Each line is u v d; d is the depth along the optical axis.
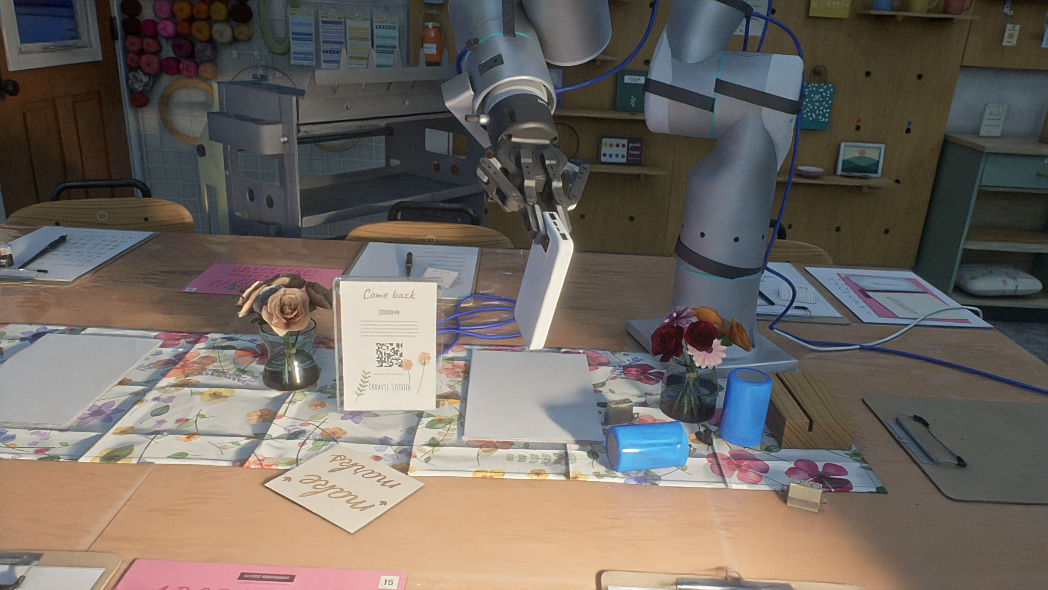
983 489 0.879
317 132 3.633
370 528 0.765
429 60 3.369
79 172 3.190
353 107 1.893
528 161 0.829
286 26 3.472
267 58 3.520
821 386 1.018
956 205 3.474
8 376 1.005
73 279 1.352
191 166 3.692
